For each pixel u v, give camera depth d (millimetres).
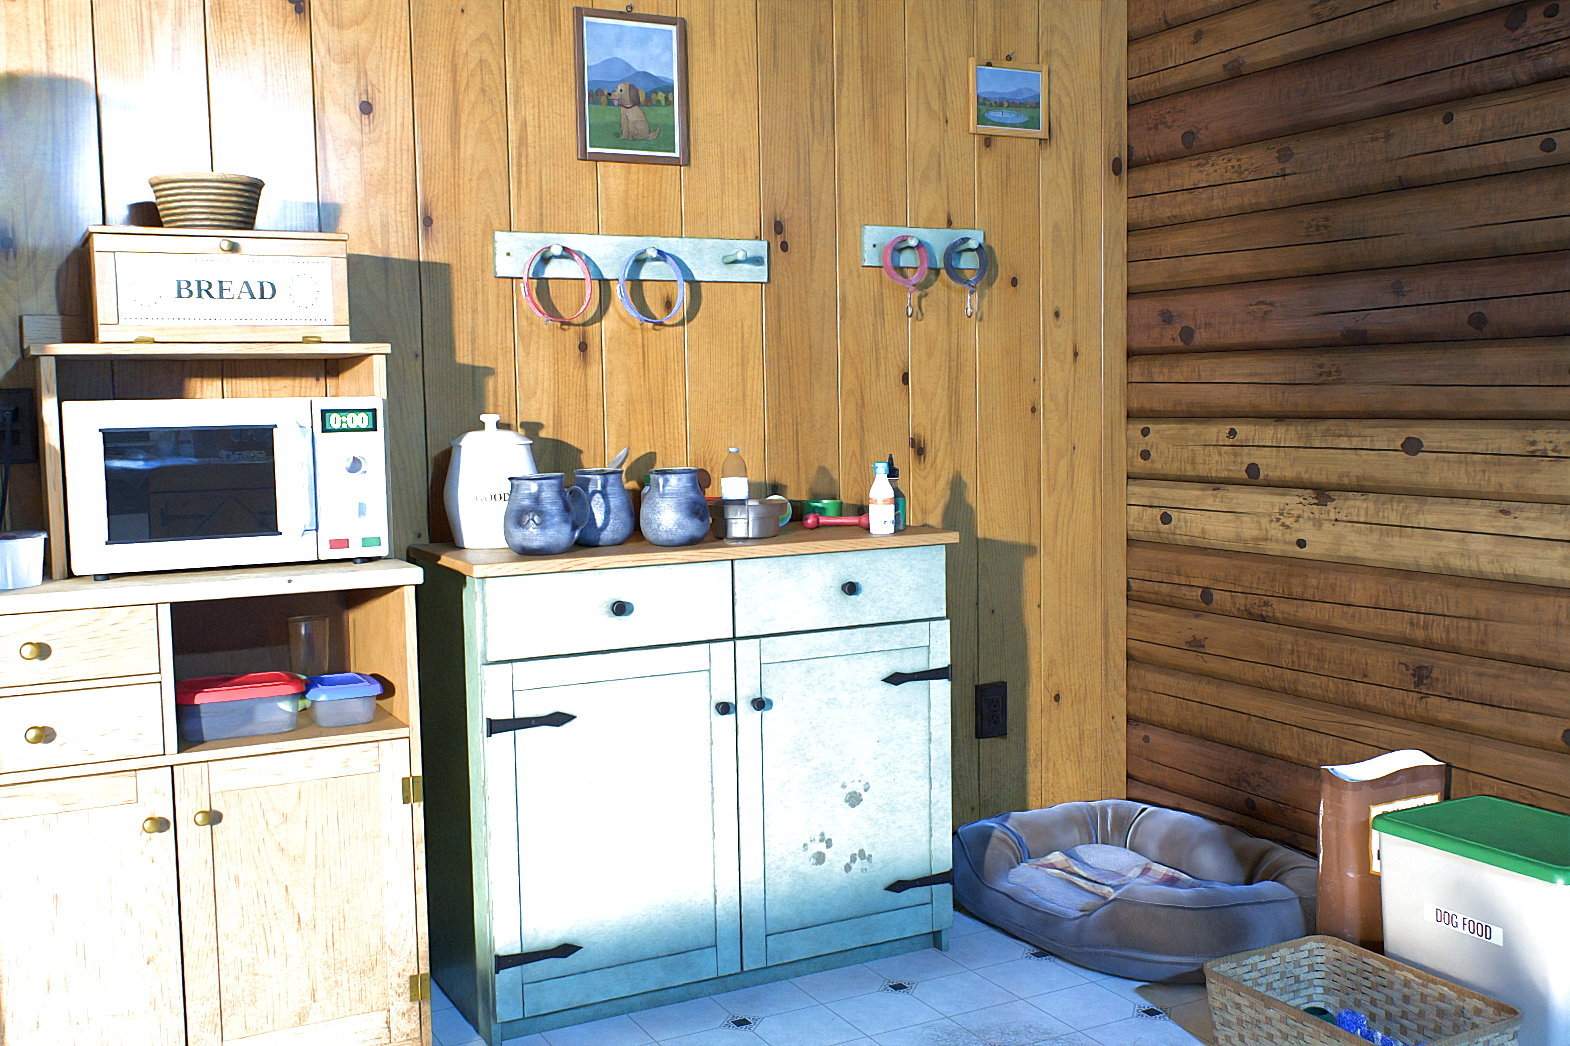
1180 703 3677
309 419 2490
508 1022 2729
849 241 3390
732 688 2835
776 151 3292
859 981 2973
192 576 2432
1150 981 2946
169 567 2407
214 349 2486
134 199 2714
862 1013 2819
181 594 2336
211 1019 2413
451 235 2979
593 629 2701
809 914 2951
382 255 2921
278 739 2456
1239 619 3506
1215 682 3584
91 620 2295
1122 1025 2745
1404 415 3071
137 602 2309
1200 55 3501
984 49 3520
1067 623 3743
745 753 2857
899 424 3482
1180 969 2872
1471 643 2949
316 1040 2492
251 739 2459
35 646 2239
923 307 3490
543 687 2665
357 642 2854
